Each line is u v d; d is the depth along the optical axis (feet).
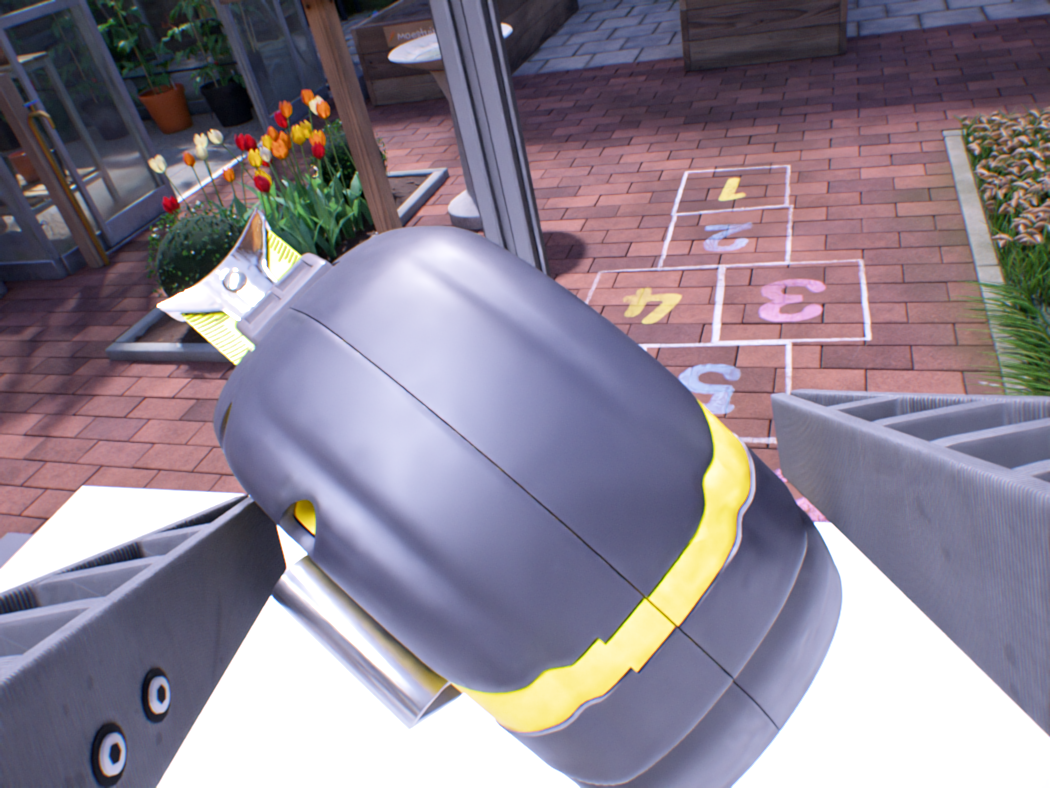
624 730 0.245
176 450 7.409
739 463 0.259
